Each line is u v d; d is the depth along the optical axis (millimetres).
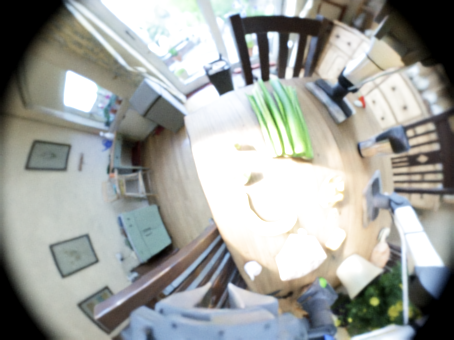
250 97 223
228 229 266
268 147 234
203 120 282
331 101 140
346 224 150
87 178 392
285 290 200
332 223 174
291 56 503
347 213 153
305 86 178
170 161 1271
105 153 732
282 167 225
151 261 868
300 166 211
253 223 217
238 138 254
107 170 699
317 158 195
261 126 217
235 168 258
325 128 177
